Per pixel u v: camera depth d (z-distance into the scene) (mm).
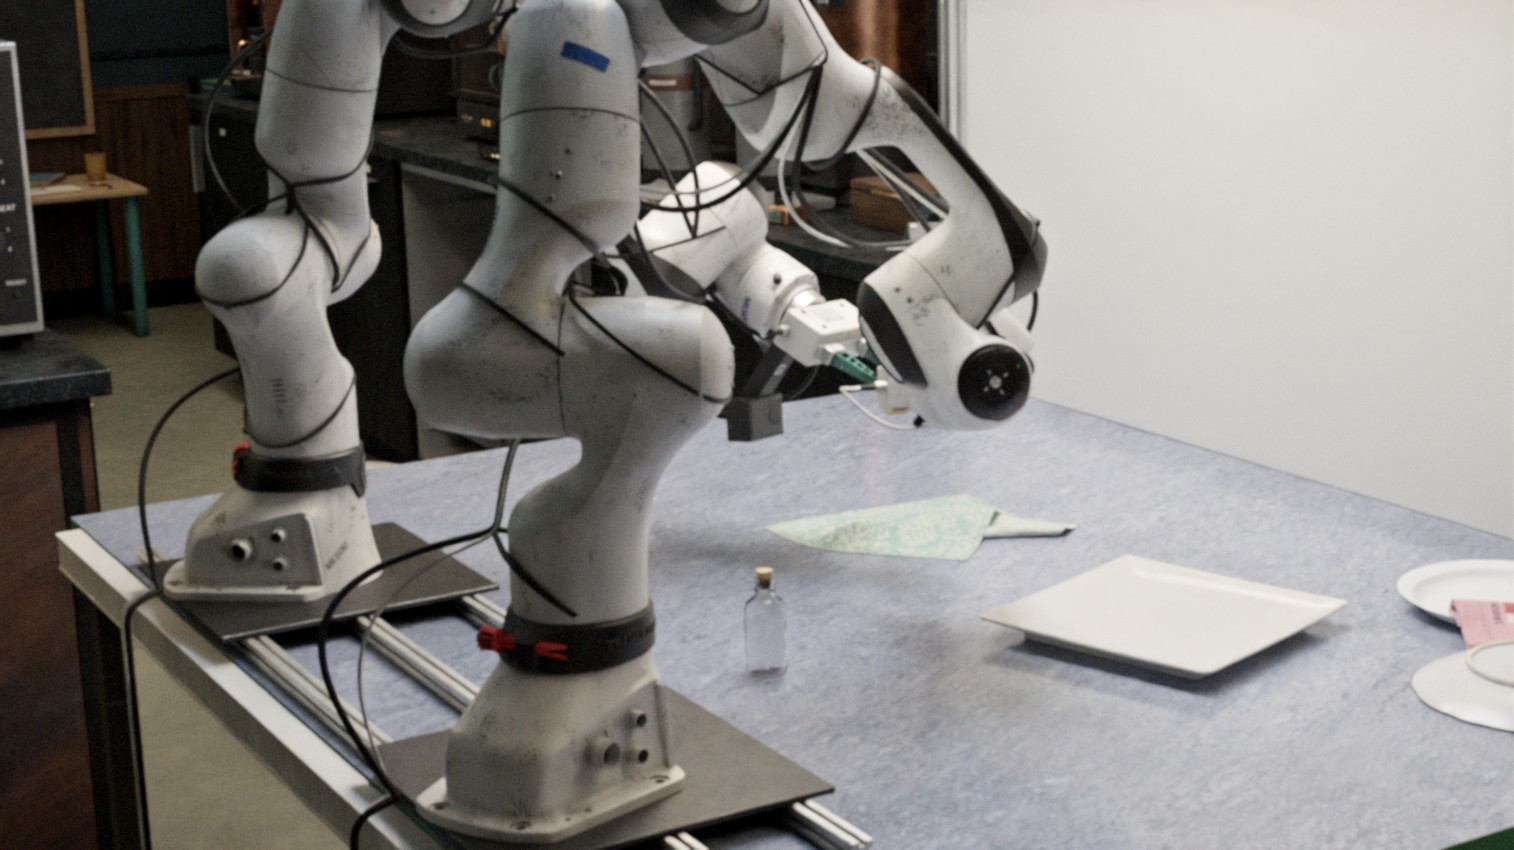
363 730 1996
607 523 1784
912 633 2270
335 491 2362
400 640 2233
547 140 1773
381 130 5904
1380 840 1765
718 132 5119
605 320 1761
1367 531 2568
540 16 1796
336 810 1937
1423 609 2282
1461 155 2506
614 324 1758
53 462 3101
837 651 2224
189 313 8436
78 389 3069
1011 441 3009
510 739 1765
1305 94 2698
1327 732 1985
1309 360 2756
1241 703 2058
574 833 1753
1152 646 2192
